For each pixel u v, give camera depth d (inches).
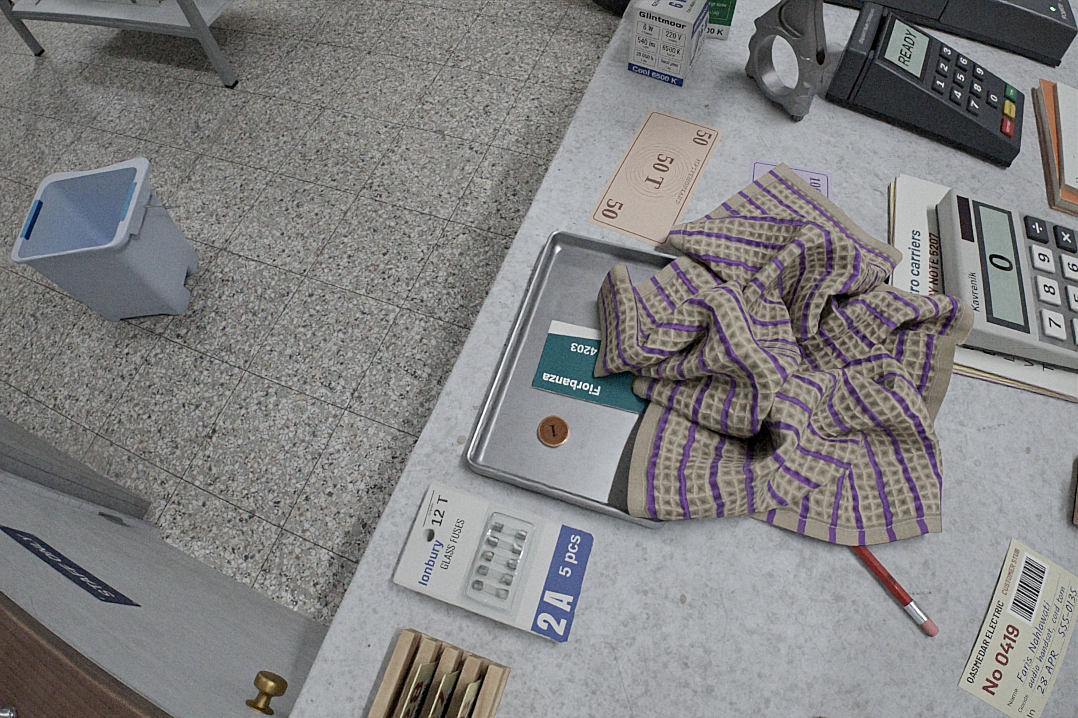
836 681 12.15
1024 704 11.33
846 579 13.12
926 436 13.44
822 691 12.08
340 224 65.68
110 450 54.80
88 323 62.02
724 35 21.83
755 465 12.35
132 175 54.83
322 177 69.23
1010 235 15.68
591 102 20.82
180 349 59.57
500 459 14.93
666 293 16.46
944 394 14.06
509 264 17.83
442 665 12.03
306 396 56.14
